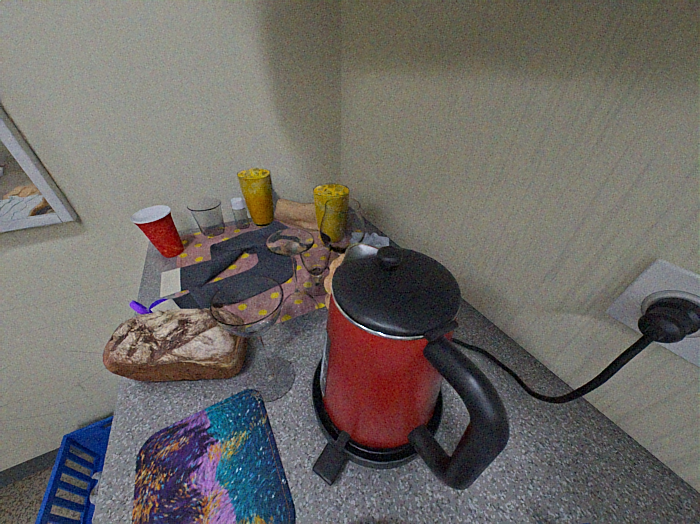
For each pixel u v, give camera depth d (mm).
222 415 337
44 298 677
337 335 229
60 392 846
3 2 419
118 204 638
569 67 285
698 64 214
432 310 200
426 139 498
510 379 384
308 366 396
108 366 316
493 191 404
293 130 731
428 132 488
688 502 276
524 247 384
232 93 621
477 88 383
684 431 281
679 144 233
